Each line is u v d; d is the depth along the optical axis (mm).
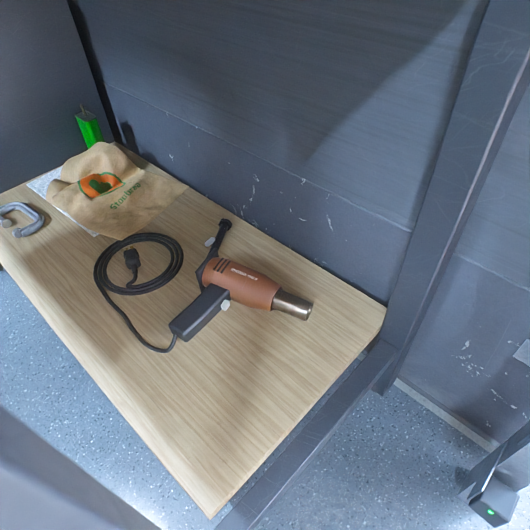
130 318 724
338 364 645
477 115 381
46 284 789
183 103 867
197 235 875
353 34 505
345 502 700
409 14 445
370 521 678
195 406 604
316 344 672
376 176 608
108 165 985
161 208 941
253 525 521
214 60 718
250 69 668
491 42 339
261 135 744
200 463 548
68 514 160
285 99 651
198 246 851
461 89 377
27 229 881
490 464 590
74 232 896
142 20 801
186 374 642
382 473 730
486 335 626
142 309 737
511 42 330
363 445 766
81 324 718
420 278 555
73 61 984
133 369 652
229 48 675
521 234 498
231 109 763
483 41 343
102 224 902
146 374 645
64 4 912
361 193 649
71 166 998
